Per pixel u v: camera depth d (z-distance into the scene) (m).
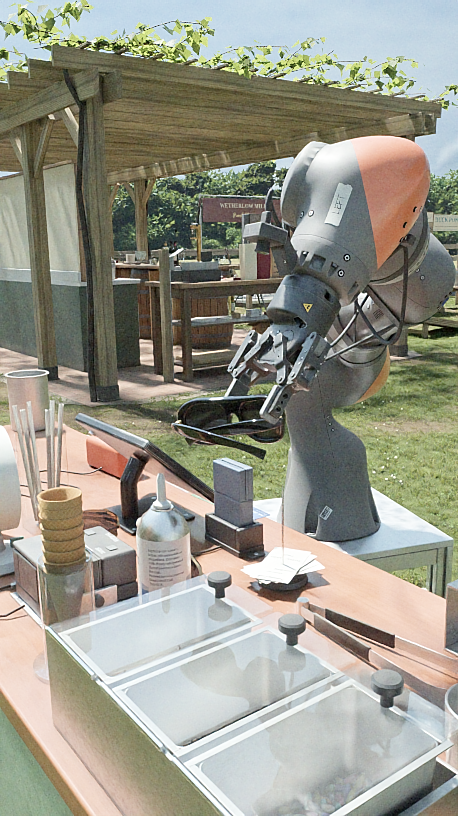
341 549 1.540
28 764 0.765
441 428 4.894
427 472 3.968
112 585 0.971
